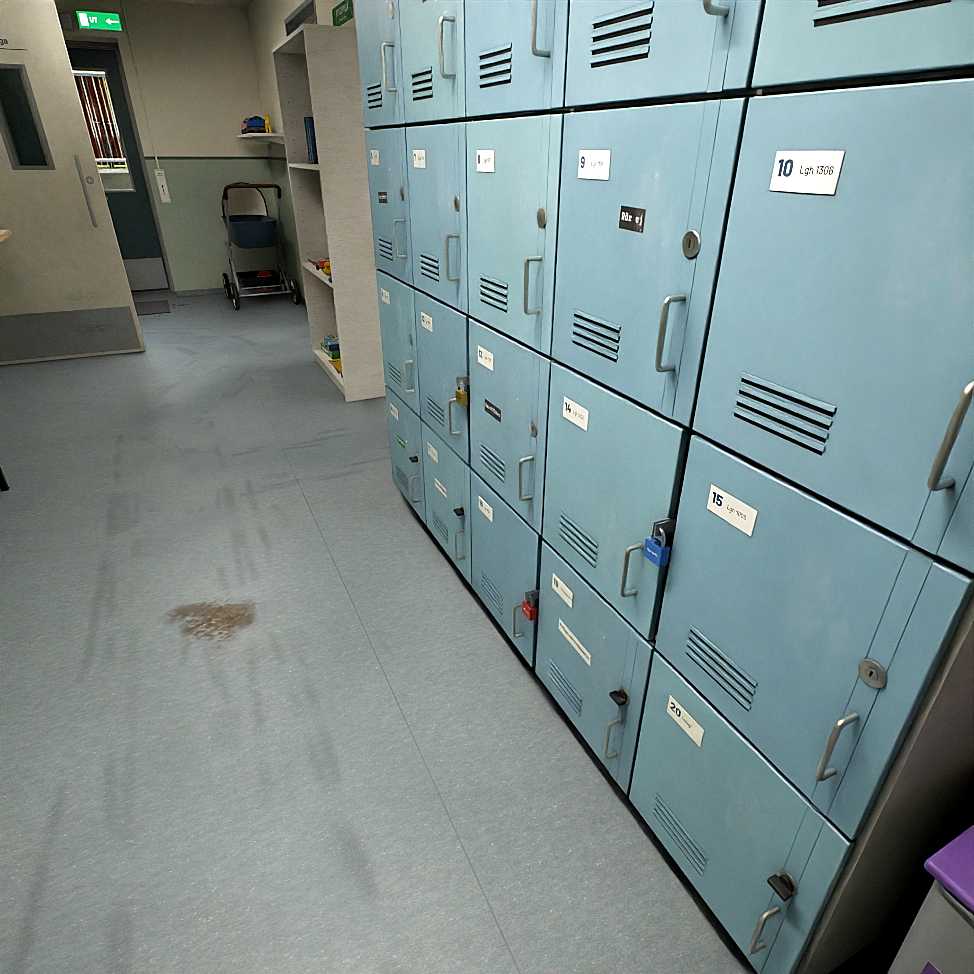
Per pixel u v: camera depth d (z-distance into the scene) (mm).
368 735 1574
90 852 1309
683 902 1226
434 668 1778
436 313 1735
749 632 887
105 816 1380
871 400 654
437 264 1651
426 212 1650
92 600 2041
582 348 1120
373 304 3479
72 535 2384
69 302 4236
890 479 653
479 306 1473
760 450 802
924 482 622
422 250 1732
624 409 1045
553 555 1392
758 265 746
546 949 1153
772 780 907
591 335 1083
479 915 1204
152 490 2701
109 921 1192
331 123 3012
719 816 1039
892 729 712
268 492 2689
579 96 983
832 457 710
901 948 791
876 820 779
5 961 1133
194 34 5430
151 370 4170
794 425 744
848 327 661
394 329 2119
